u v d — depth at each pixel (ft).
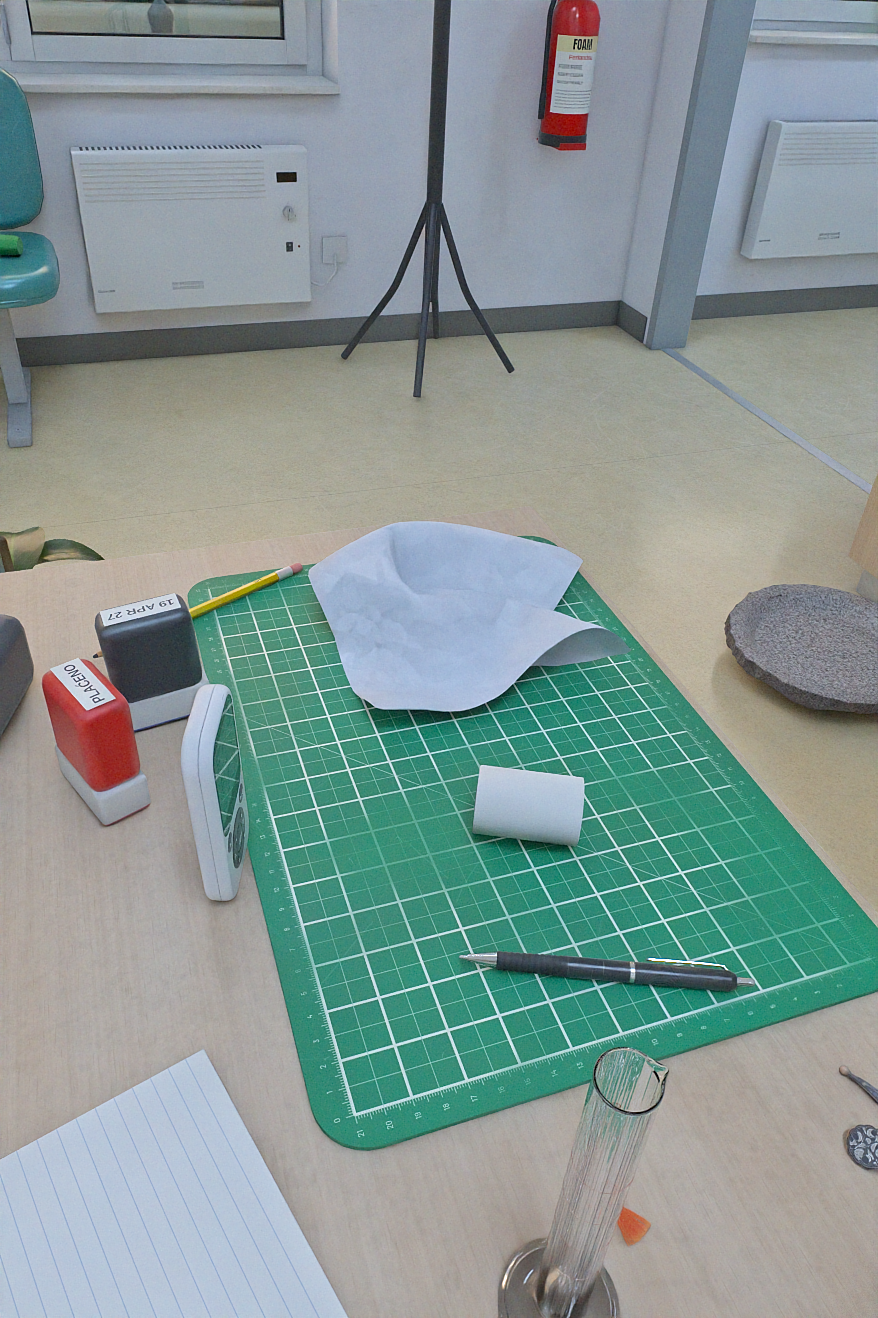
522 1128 1.348
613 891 1.676
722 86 9.630
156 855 1.708
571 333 11.493
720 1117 1.373
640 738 1.999
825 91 10.945
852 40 10.584
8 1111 1.334
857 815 5.307
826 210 11.466
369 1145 1.309
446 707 1.984
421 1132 1.326
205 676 1.974
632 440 9.128
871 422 9.738
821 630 6.451
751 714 5.962
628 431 9.290
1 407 9.080
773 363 10.983
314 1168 1.292
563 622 2.093
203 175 9.113
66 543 3.659
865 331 12.055
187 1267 1.173
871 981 1.553
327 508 7.806
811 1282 1.209
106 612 1.843
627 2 9.729
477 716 2.032
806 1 10.867
